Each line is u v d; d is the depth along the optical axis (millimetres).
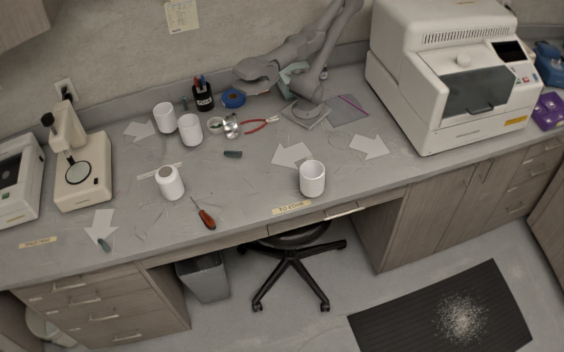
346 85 1557
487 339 1716
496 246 2044
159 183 1194
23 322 1683
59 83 1311
